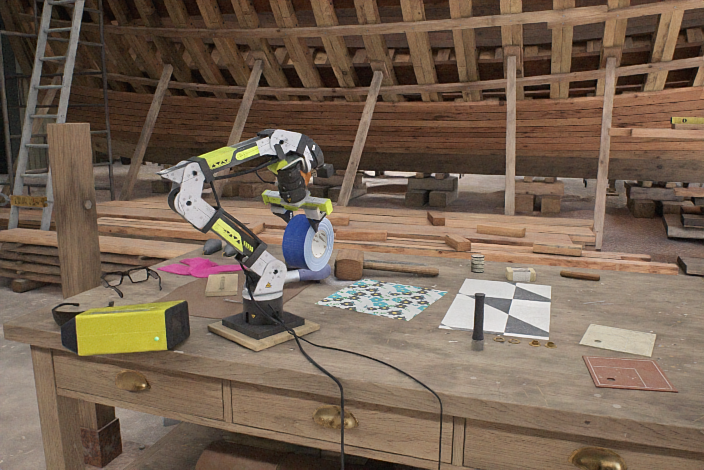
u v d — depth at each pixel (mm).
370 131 8205
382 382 1148
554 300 1645
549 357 1261
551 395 1090
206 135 9378
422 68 6747
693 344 1322
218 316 1510
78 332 1220
